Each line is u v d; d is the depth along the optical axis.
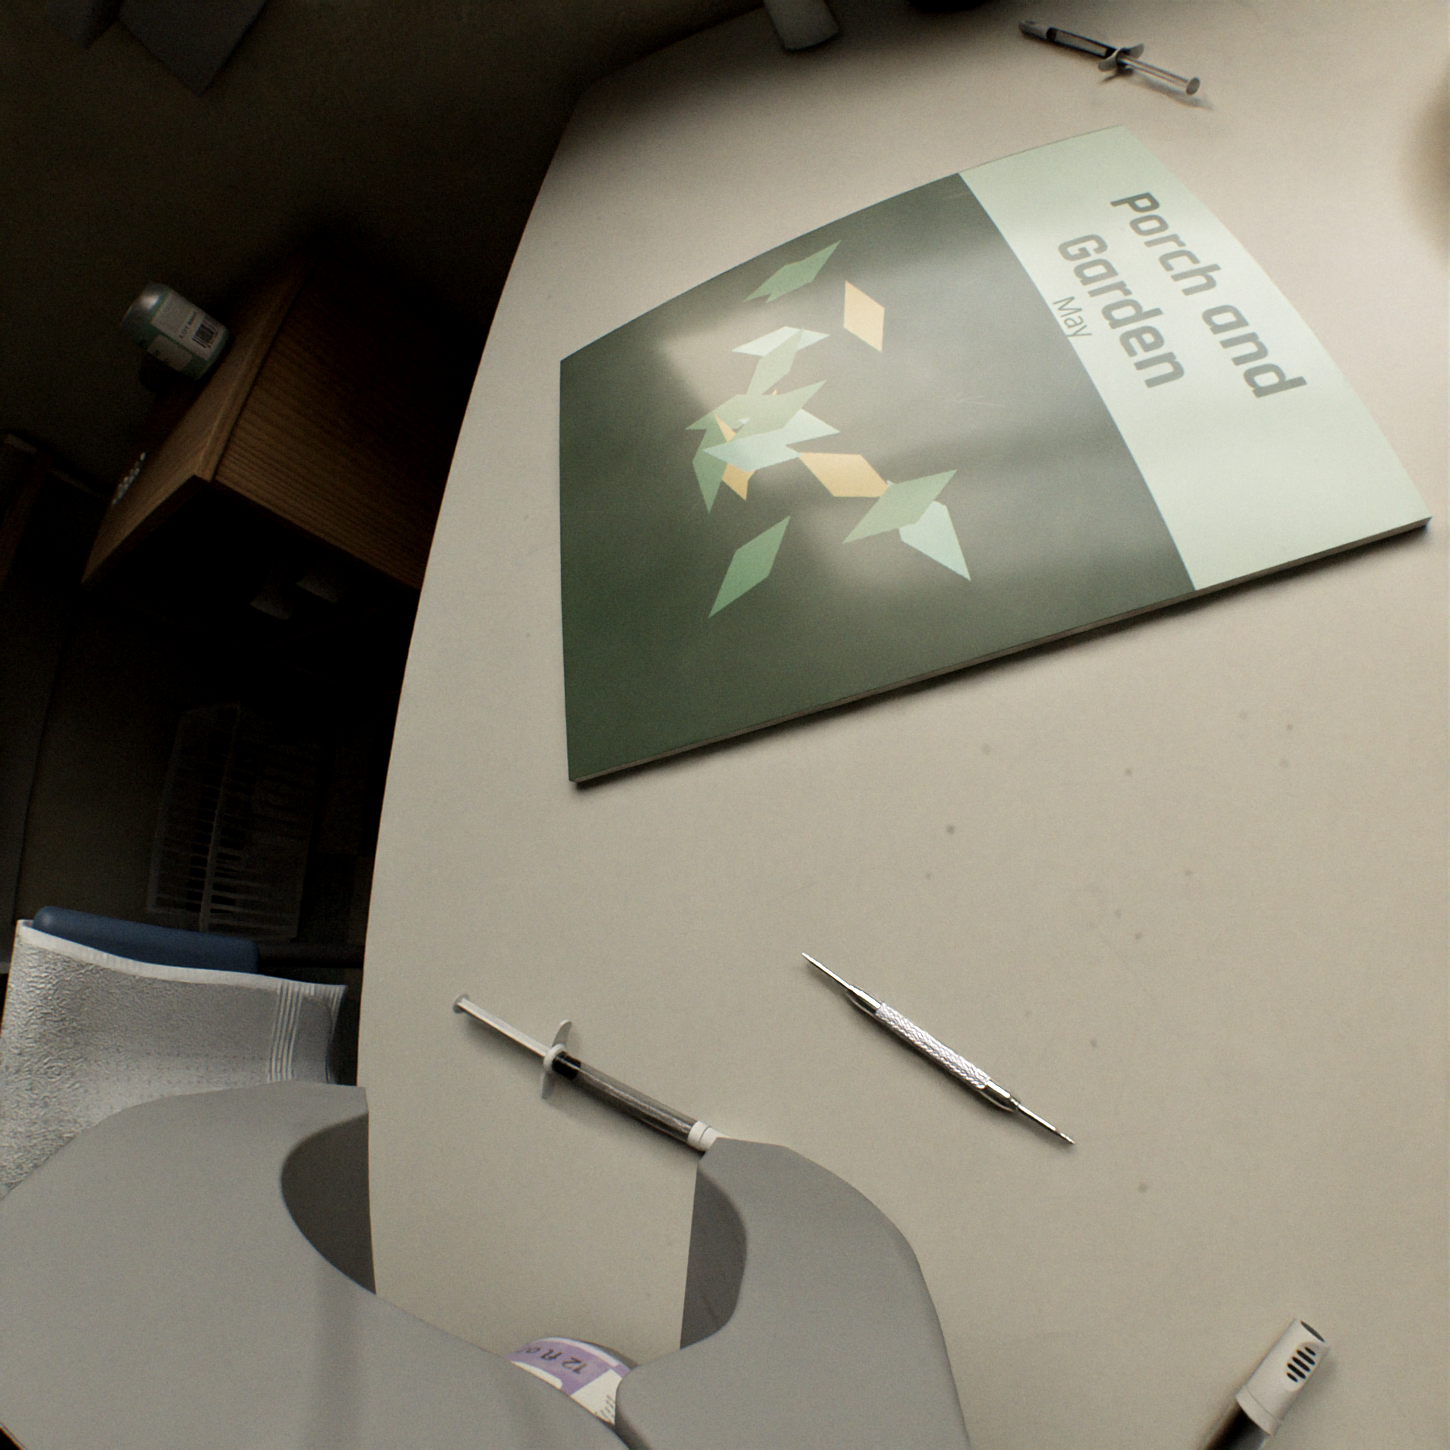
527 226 0.391
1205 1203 0.123
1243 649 0.156
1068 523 0.182
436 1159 0.219
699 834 0.211
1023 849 0.169
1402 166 0.160
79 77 0.398
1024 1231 0.140
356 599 0.785
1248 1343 0.106
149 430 0.680
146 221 0.524
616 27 0.425
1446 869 0.118
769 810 0.203
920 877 0.178
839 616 0.205
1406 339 0.149
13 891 1.089
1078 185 0.211
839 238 0.254
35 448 0.839
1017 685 0.181
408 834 0.269
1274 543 0.154
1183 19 0.218
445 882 0.252
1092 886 0.159
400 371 0.689
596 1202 0.189
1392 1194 0.104
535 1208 0.197
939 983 0.168
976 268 0.220
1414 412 0.144
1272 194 0.179
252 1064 0.431
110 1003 0.335
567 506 0.274
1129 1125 0.138
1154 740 0.161
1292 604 0.153
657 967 0.204
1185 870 0.150
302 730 1.651
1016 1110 0.151
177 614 0.772
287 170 0.514
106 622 1.422
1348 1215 0.106
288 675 1.765
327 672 0.991
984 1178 0.148
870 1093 0.167
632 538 0.252
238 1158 0.053
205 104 0.426
